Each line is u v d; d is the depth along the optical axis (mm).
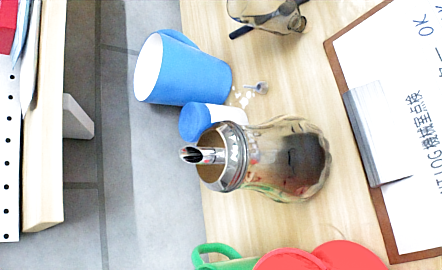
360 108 310
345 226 327
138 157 476
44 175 288
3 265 336
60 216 286
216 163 289
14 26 331
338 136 344
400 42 295
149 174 478
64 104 343
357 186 322
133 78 512
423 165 271
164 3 599
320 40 370
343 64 341
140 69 481
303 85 384
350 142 332
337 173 341
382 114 300
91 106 458
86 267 388
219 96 468
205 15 551
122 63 509
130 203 448
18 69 392
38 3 358
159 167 491
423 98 276
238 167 279
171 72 414
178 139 526
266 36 437
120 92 492
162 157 499
